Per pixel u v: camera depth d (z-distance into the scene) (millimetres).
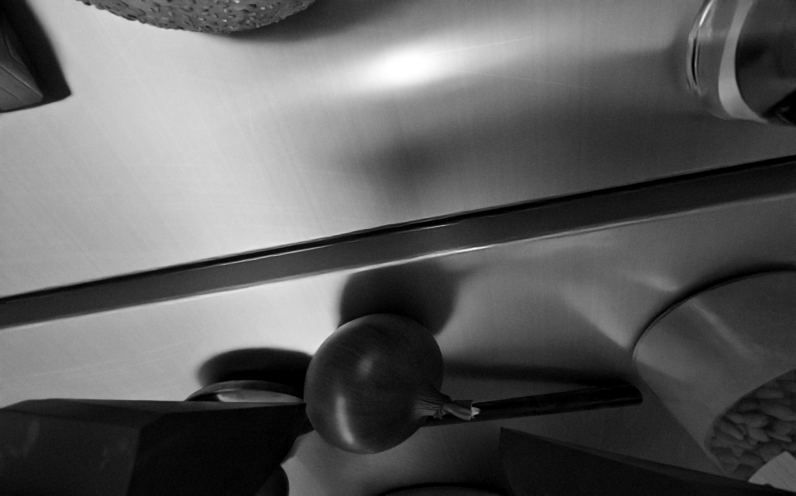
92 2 93
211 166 153
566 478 85
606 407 226
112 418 58
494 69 134
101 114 141
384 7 123
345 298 195
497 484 317
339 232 172
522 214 202
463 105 141
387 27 126
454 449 284
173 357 220
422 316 203
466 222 208
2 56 118
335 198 162
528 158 153
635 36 128
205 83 135
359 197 162
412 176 157
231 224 169
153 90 137
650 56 132
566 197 212
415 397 157
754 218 170
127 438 56
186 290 200
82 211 165
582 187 160
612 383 239
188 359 222
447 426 265
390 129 145
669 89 138
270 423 99
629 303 199
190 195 161
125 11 93
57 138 146
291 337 212
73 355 218
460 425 265
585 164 154
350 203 164
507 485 318
